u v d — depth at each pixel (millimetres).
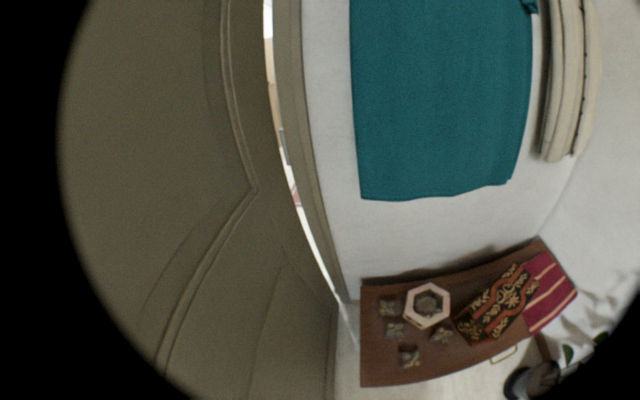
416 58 267
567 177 471
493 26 232
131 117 55
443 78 283
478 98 289
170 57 91
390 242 526
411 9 232
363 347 313
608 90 211
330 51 309
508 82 281
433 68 277
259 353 111
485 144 332
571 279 256
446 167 353
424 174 359
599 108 280
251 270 200
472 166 353
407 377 188
